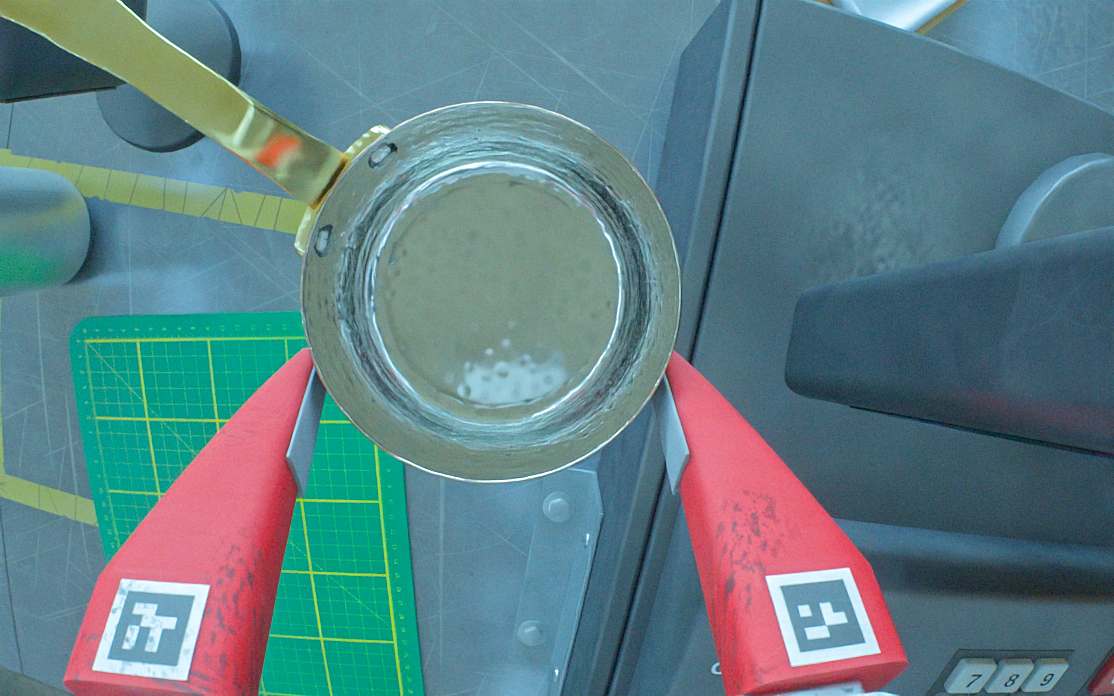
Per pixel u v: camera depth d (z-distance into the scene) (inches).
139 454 14.65
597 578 12.07
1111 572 9.61
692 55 11.91
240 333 14.20
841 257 9.88
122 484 14.78
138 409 14.46
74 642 15.75
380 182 6.83
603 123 13.72
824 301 7.52
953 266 5.08
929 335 5.23
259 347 14.26
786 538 4.88
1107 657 8.86
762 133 9.54
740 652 4.32
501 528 15.23
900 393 5.60
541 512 15.05
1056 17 13.32
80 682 3.54
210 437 14.60
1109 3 13.23
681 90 12.54
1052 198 9.29
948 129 9.55
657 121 13.73
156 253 13.97
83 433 14.54
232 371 14.34
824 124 9.53
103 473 14.73
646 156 13.85
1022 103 9.48
